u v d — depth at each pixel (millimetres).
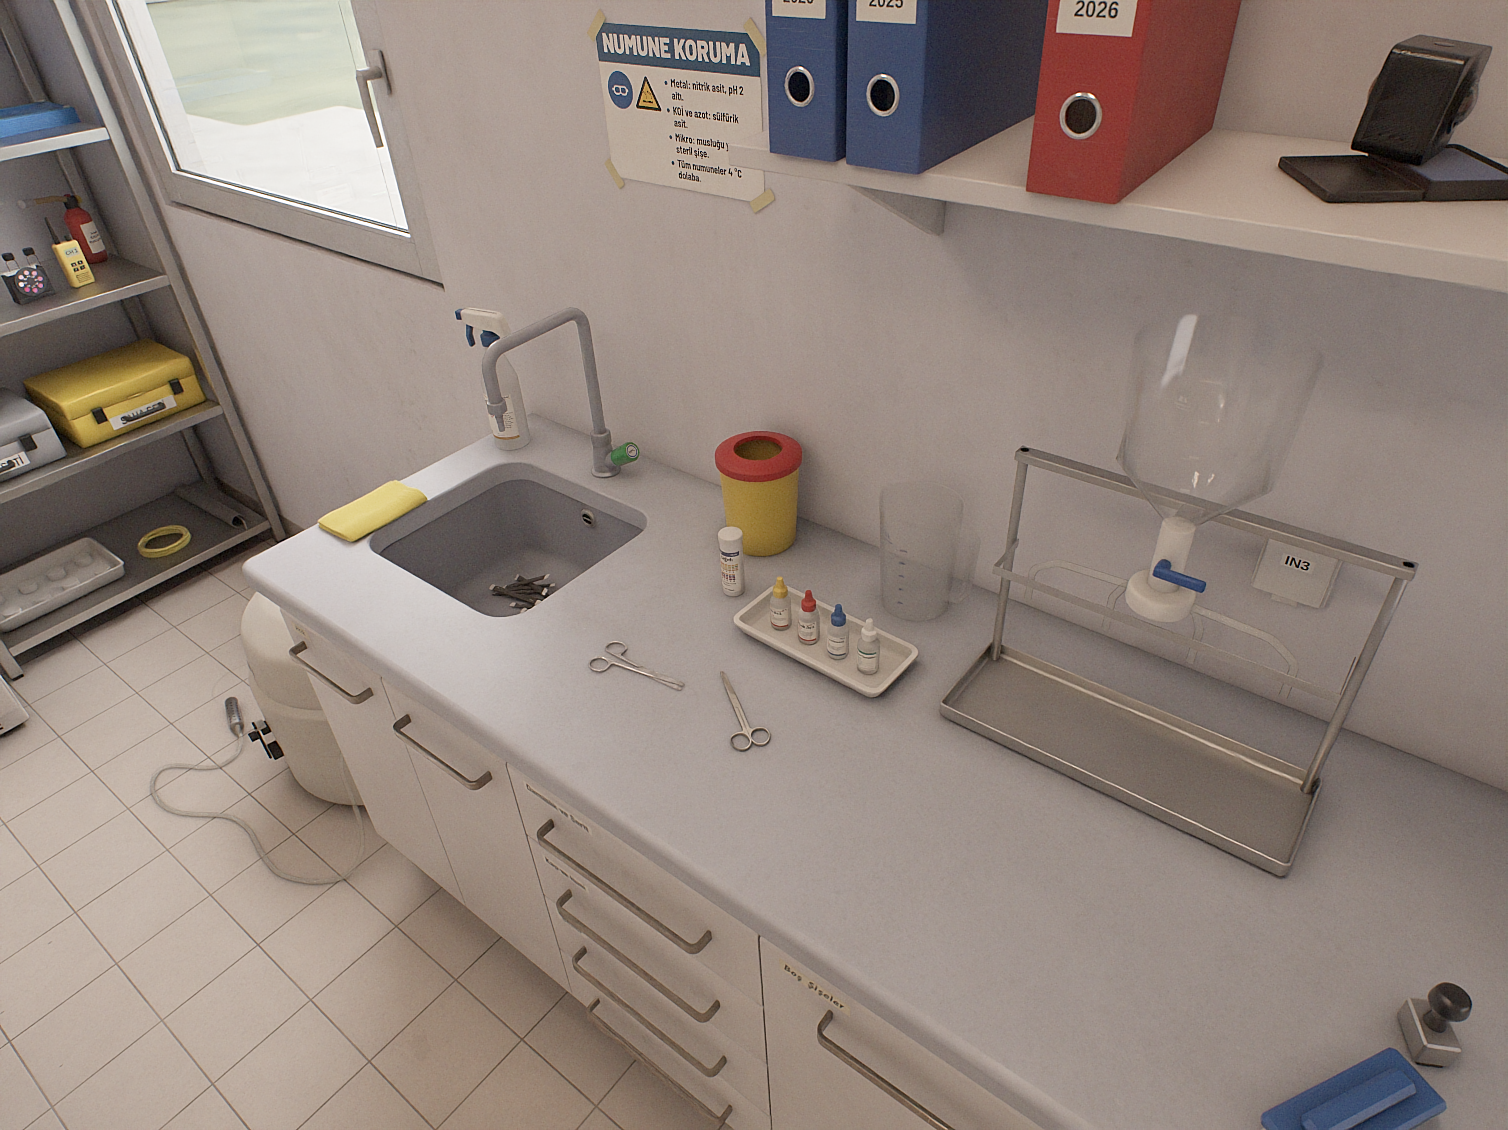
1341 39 851
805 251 1327
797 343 1418
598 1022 1576
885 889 1019
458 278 1875
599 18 1346
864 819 1094
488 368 1445
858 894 1015
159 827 2244
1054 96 747
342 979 1916
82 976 1944
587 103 1441
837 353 1381
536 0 1404
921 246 1211
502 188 1660
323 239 2142
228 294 2576
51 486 2999
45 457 2603
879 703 1242
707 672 1302
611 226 1539
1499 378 902
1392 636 1086
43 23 2459
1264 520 971
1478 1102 826
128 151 2465
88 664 2727
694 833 1088
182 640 2797
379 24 1662
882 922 988
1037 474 1272
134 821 2262
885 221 1226
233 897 2081
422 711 1446
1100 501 1233
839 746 1185
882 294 1283
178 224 2553
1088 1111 833
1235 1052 868
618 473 1736
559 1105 1705
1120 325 1103
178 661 2722
